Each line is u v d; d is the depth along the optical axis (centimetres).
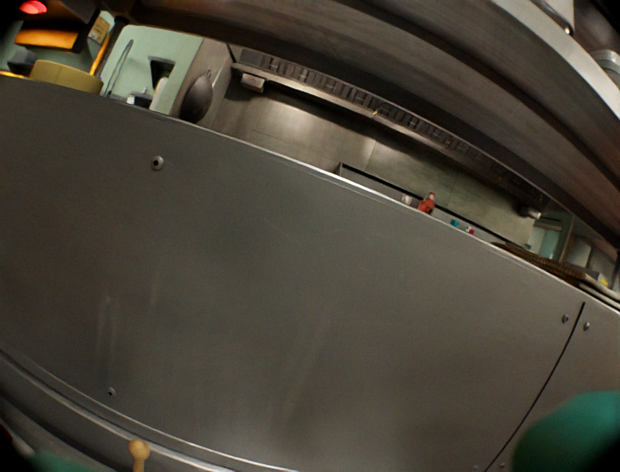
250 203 18.2
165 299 18.5
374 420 21.1
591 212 66.2
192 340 19.0
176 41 255.8
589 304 22.2
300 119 278.4
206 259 18.4
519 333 21.3
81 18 42.6
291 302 19.2
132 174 17.2
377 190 287.5
